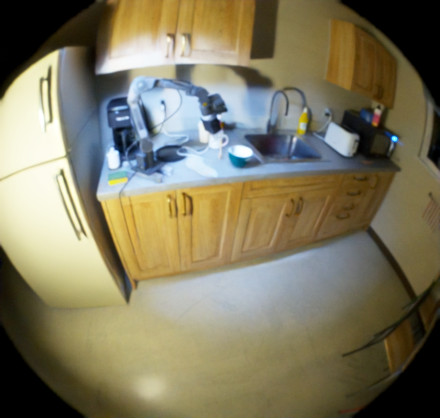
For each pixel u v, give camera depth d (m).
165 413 0.852
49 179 0.676
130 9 0.586
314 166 1.261
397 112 1.414
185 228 1.282
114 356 1.118
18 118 0.448
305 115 1.564
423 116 1.050
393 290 1.580
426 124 1.083
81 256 0.985
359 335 1.287
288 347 1.281
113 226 1.113
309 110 1.643
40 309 1.202
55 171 0.669
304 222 1.615
